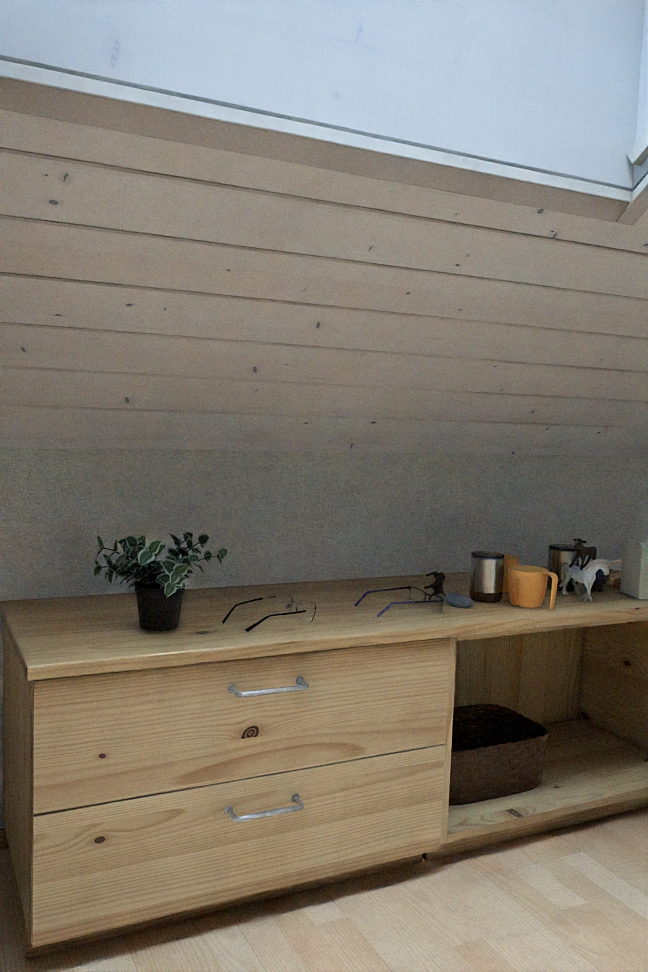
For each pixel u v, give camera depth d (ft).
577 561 6.525
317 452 6.507
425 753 5.371
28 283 4.354
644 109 4.759
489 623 5.464
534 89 4.466
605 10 4.631
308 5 3.856
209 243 4.421
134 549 4.810
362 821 5.203
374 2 4.003
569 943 4.884
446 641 5.362
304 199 4.312
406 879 5.498
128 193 4.010
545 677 7.694
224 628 5.049
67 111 3.519
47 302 4.504
